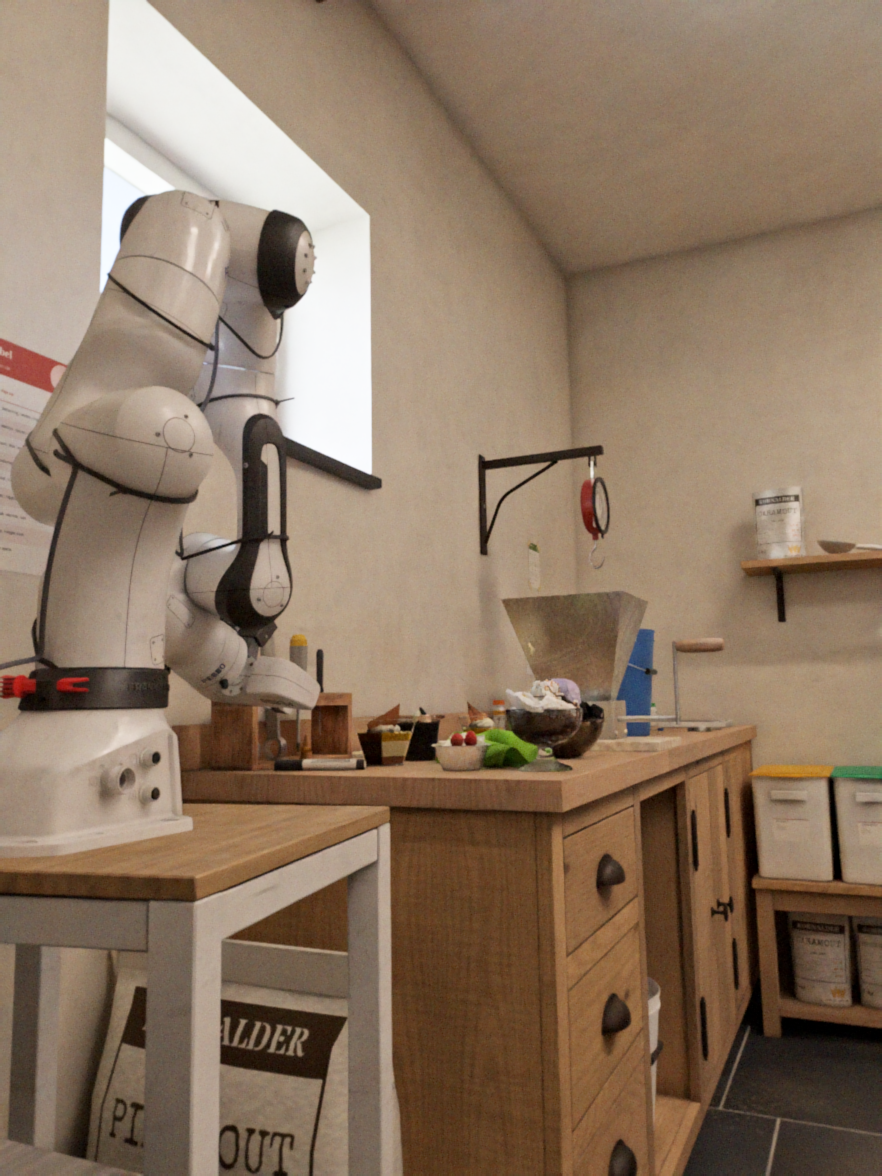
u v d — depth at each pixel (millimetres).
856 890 2574
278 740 1480
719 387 3325
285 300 1019
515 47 2350
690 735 2373
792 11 2243
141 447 749
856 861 2609
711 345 3354
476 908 1174
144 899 582
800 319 3232
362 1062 883
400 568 2136
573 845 1221
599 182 2971
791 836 2689
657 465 3390
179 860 634
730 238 3349
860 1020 2546
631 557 3394
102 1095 1135
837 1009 2621
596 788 1269
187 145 1836
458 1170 1147
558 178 2944
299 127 1859
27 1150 206
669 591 3322
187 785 1369
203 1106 569
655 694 3303
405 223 2291
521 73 2448
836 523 3110
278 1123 1023
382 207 2179
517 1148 1119
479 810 1187
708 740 2178
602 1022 1285
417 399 2284
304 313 2161
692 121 2665
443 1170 1155
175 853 664
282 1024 1088
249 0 1726
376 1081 877
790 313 3248
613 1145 1296
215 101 1704
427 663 2233
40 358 1216
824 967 2669
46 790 690
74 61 1310
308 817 861
